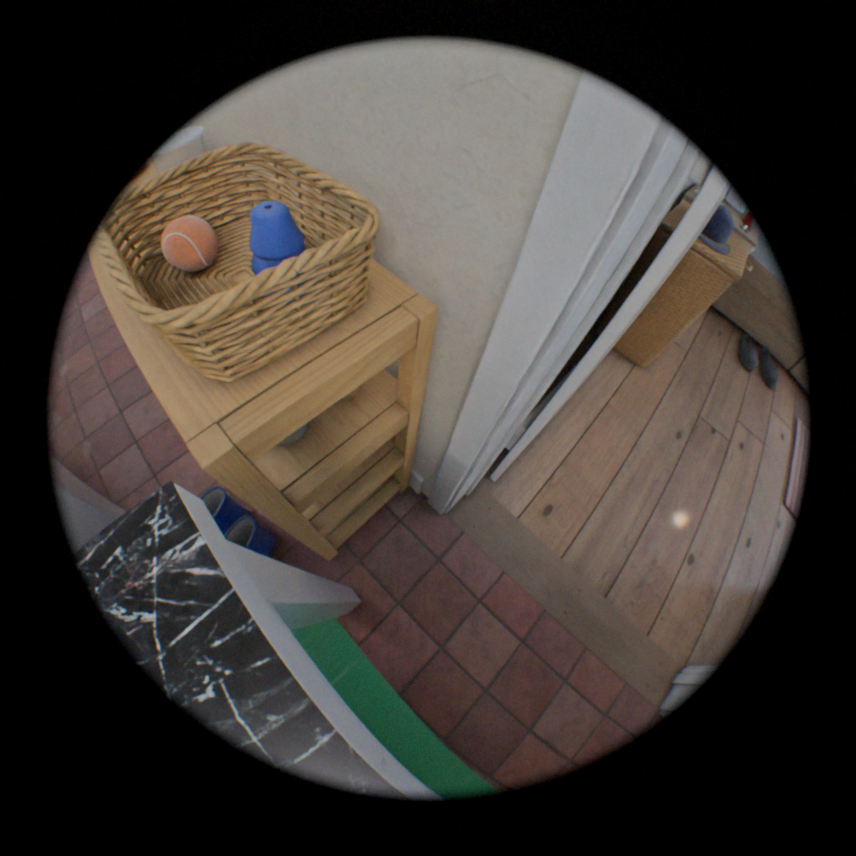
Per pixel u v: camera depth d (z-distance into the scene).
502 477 1.078
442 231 0.355
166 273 0.380
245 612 0.121
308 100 0.354
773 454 1.257
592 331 1.478
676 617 0.901
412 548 0.941
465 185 0.299
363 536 0.942
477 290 0.373
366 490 0.711
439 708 0.749
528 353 0.358
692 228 0.324
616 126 0.177
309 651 0.598
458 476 0.708
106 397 1.058
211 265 0.392
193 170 0.362
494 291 0.357
